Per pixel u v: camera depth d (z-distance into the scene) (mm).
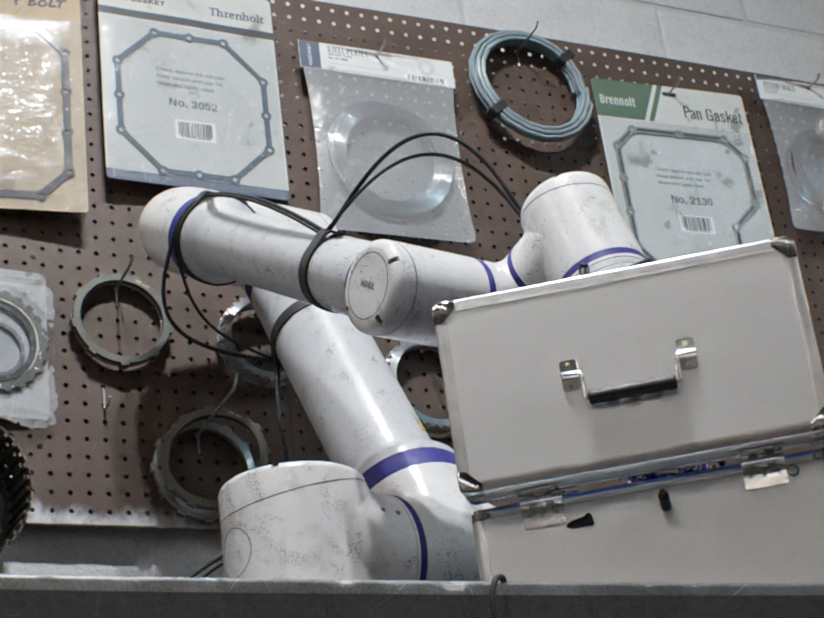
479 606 1209
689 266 1593
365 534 1804
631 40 3107
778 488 1564
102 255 2431
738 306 1573
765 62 3234
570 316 1599
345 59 2724
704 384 1557
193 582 1128
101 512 2265
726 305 1576
